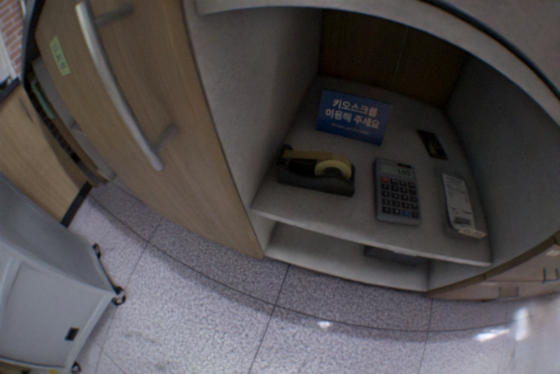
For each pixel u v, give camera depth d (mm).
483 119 337
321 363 429
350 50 571
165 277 602
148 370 354
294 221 324
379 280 492
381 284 484
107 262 603
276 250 568
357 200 345
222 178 228
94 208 778
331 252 559
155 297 547
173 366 390
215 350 453
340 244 573
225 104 188
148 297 543
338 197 350
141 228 724
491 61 57
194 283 598
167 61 111
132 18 81
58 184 573
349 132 440
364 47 543
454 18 53
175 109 153
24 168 331
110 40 98
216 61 149
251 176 315
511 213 209
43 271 189
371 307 535
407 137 459
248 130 260
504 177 248
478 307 427
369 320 507
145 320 483
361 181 371
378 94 605
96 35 59
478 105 356
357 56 580
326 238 587
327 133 462
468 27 52
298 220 325
